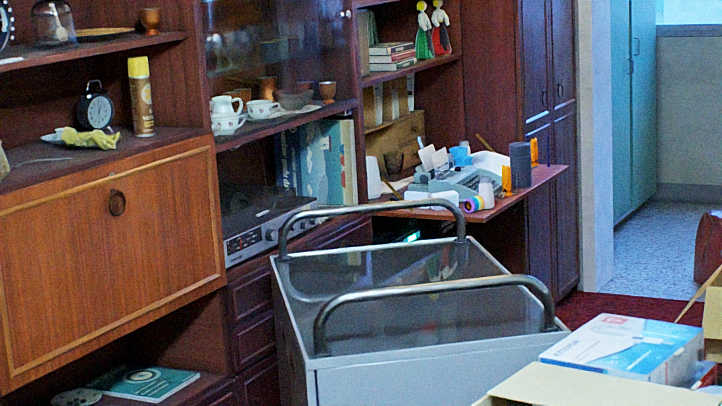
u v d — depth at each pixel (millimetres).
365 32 4284
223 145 3450
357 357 2615
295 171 4294
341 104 4051
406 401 2656
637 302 5470
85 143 3105
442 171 4297
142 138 3249
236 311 3510
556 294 5368
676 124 7178
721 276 3568
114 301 3031
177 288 3261
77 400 3379
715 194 7162
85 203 2916
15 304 2726
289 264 3381
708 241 5552
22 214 2730
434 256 3374
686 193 7243
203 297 3502
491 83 4891
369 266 3314
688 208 7122
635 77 6757
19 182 2745
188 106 3372
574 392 2175
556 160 5269
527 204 4972
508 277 2666
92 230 2944
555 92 5209
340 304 2610
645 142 7018
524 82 4859
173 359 3610
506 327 2753
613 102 6442
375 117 4662
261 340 3649
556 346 2412
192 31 3308
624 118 6642
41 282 2797
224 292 3488
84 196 2911
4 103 3190
